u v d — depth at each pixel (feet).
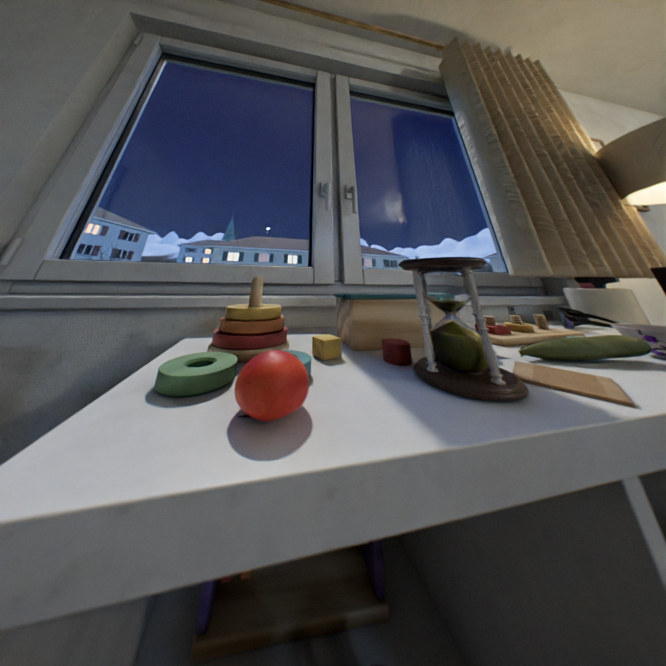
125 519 0.303
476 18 3.229
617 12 3.139
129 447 0.411
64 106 1.946
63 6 2.402
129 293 1.669
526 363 0.864
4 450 1.116
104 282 1.661
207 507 0.323
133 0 2.689
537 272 1.740
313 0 3.048
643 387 0.689
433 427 0.481
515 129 2.420
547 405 0.577
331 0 3.045
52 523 0.289
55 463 0.373
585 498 0.516
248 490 0.339
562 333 1.303
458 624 0.766
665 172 1.946
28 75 1.980
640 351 0.907
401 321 1.137
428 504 0.379
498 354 1.011
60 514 0.293
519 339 1.185
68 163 1.884
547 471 0.439
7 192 1.596
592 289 1.863
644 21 3.240
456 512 0.383
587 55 3.722
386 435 0.453
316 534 0.336
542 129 2.486
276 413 0.468
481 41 3.530
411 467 0.394
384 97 3.425
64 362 1.291
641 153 2.090
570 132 2.658
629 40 3.490
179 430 0.461
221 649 0.739
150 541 0.300
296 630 0.776
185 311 1.522
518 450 0.443
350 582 0.895
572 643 0.512
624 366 0.875
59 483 0.336
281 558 0.319
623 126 4.324
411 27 3.351
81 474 0.352
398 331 1.113
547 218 1.909
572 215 2.023
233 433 0.453
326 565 0.948
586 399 0.610
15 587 0.265
